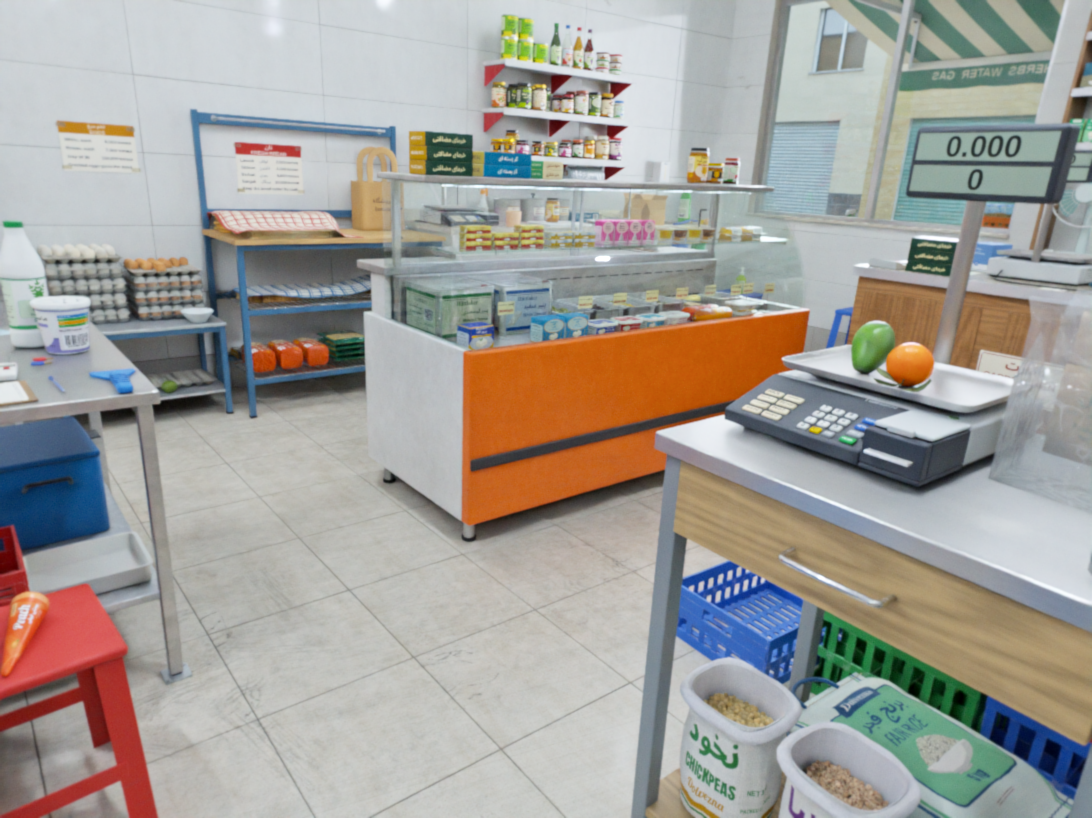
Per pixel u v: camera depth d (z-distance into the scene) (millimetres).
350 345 4099
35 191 3437
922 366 1130
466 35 4483
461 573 2423
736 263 6096
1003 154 1154
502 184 2559
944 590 876
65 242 3554
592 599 2312
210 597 2235
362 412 3915
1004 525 915
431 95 4450
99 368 1808
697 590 2195
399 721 1776
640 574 2468
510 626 2158
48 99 3377
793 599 2339
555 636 2122
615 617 2225
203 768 1622
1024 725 1548
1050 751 1661
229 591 2269
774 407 1183
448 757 1676
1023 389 1139
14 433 2112
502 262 3000
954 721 1406
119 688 1379
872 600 911
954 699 1777
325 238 3728
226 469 3135
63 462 1978
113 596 1792
